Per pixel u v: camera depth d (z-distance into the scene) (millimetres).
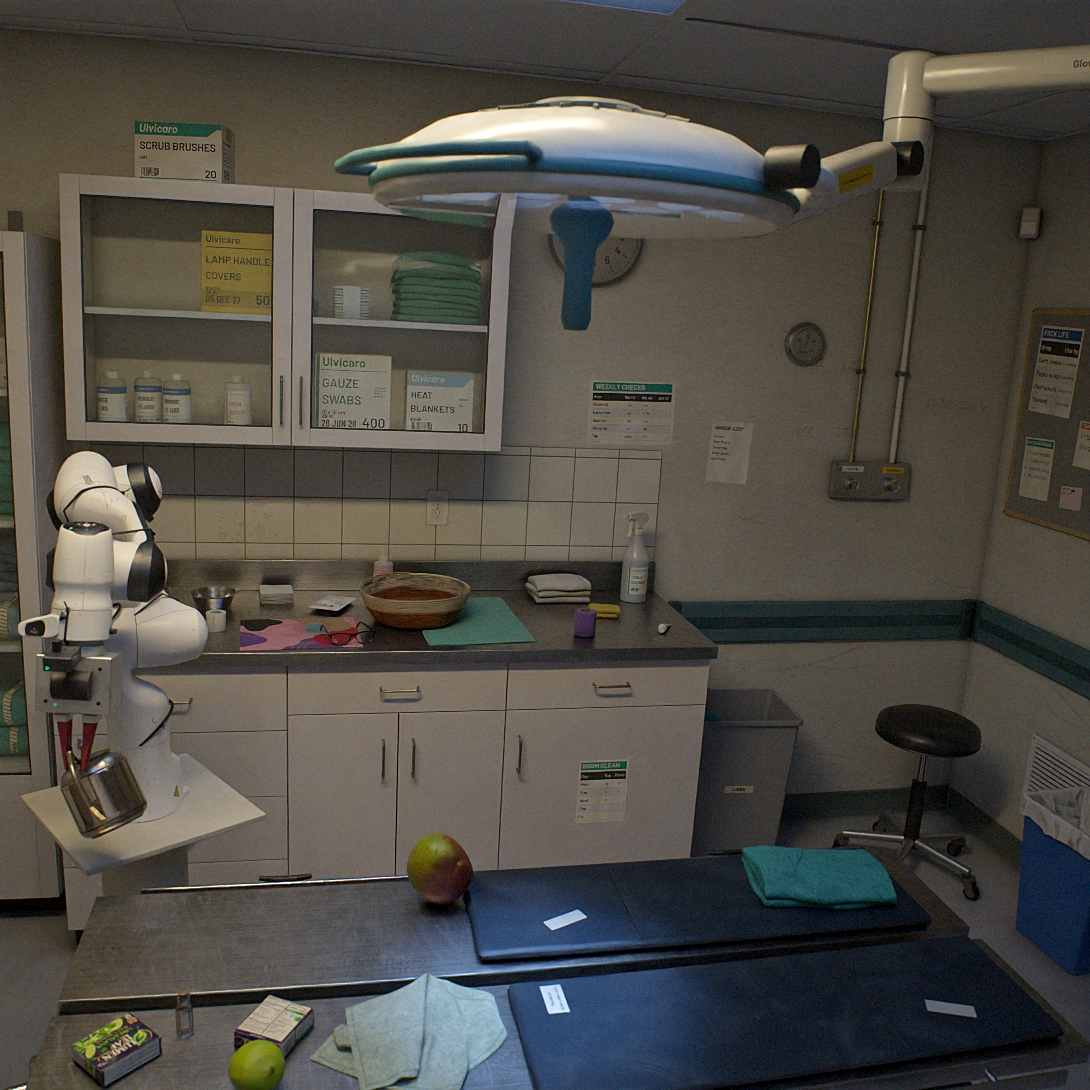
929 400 3567
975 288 3508
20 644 2682
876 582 3685
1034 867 3050
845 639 3688
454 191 1027
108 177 2565
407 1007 1369
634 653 2846
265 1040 1246
